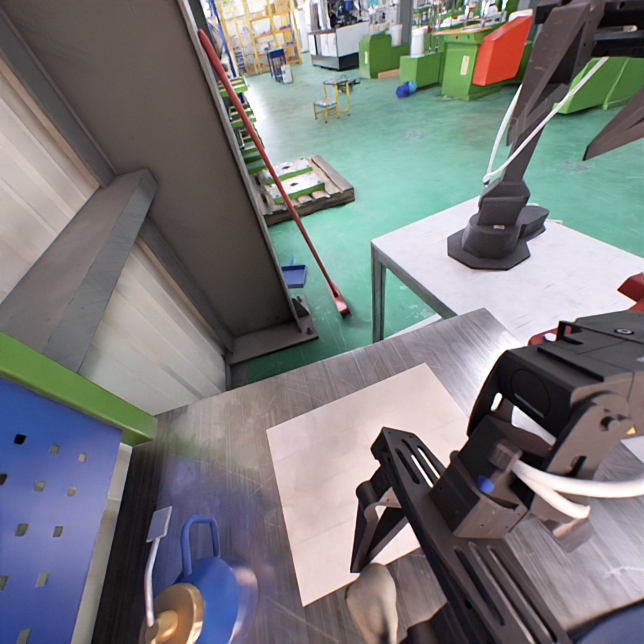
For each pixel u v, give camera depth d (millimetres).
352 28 8203
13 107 650
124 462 642
